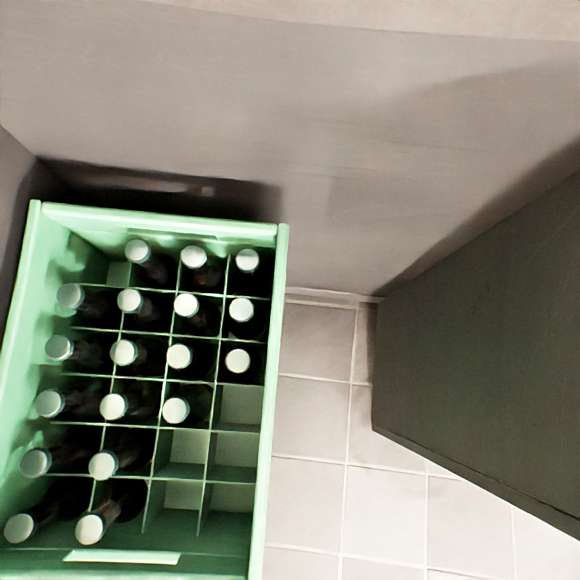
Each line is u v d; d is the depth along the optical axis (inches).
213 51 14.23
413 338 36.68
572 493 17.40
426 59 13.67
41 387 23.19
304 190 23.27
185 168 22.33
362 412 48.40
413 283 38.29
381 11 11.92
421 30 12.39
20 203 22.39
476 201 22.67
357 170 20.58
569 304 18.38
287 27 12.99
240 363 21.45
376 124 16.98
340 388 48.79
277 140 18.76
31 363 22.03
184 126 18.57
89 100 17.72
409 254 32.23
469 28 12.24
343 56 13.82
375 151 18.83
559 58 13.40
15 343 20.58
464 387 26.60
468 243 28.24
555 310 19.17
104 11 13.37
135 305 21.84
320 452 47.65
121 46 14.60
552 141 17.27
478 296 26.03
